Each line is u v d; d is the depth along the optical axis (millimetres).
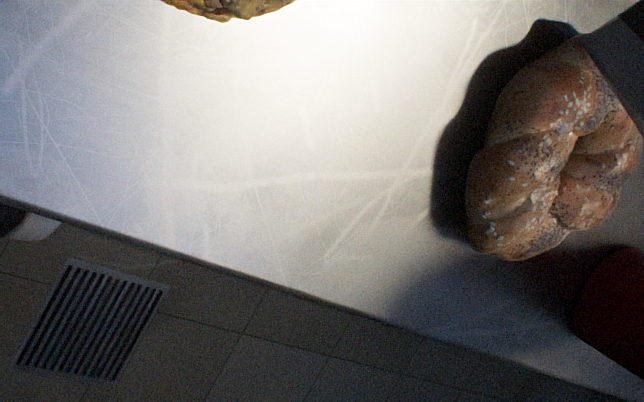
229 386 1650
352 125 296
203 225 276
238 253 289
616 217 423
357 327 1801
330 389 1834
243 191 279
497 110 324
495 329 401
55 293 1347
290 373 1737
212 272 1508
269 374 1702
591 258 425
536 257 396
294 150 285
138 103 244
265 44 261
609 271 424
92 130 239
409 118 310
